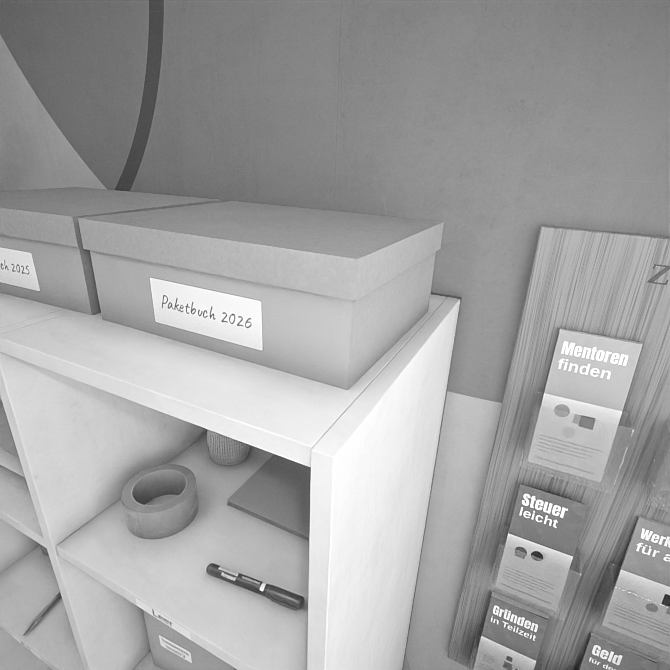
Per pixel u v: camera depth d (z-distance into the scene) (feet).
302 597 1.756
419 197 2.173
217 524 2.147
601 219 1.861
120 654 2.531
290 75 2.260
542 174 1.904
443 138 2.034
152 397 1.276
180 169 2.785
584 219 1.889
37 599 3.045
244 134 2.495
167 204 2.096
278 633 1.669
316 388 1.315
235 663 1.594
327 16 2.083
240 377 1.362
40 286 1.896
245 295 1.375
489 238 2.090
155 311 1.603
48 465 1.886
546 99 1.808
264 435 1.114
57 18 2.826
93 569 1.895
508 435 2.318
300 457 1.082
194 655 2.423
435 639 3.168
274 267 1.269
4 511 2.173
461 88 1.933
